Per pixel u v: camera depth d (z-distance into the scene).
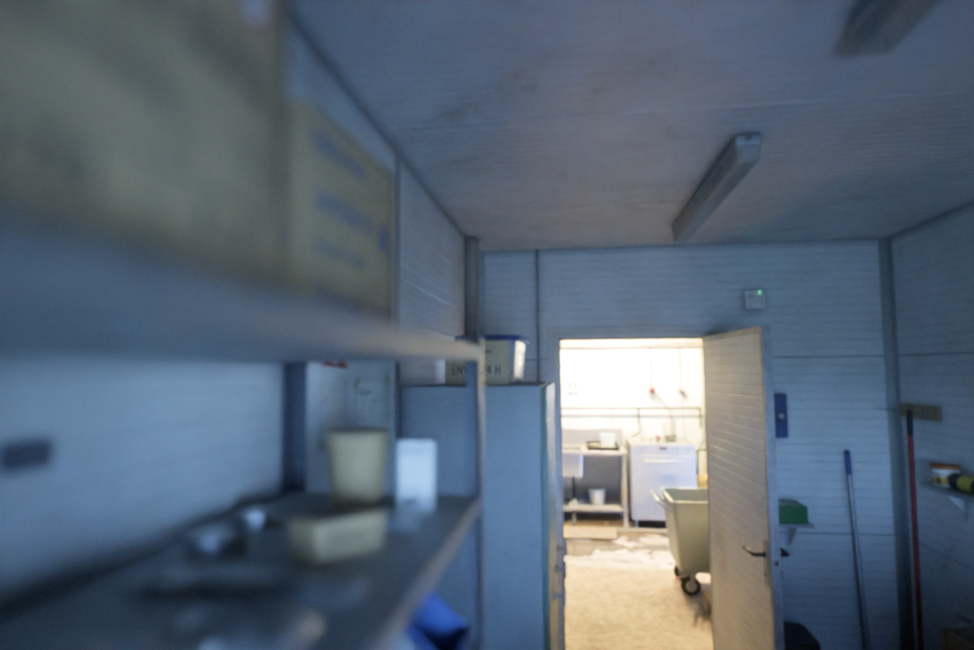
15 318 0.241
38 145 0.269
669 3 1.259
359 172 0.858
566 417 8.145
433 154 2.125
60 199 0.281
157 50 0.350
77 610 0.626
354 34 1.366
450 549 0.886
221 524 0.979
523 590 1.977
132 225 0.330
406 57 1.470
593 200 2.714
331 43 1.403
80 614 0.616
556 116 1.821
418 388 2.072
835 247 3.583
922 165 2.279
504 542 1.996
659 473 7.188
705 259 3.676
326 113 1.488
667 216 3.006
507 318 3.810
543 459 2.002
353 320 0.506
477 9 1.275
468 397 1.214
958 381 2.917
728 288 3.646
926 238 3.157
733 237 3.496
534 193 2.600
